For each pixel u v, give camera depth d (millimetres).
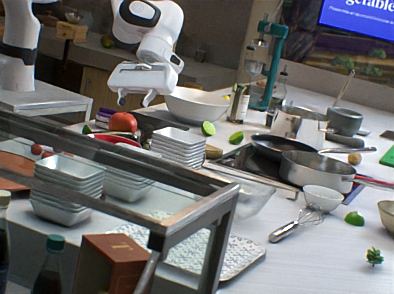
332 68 4220
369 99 4169
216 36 4447
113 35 2351
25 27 2615
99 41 4403
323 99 4079
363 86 4171
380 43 4112
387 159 2935
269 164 2537
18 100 2540
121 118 2430
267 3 4328
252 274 1640
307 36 4245
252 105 3392
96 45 4237
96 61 4076
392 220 2054
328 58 4221
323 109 3783
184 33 4513
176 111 2828
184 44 4522
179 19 2290
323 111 3729
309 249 1858
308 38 4244
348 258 1853
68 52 4128
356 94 4190
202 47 4486
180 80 3925
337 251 1884
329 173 2303
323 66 4236
